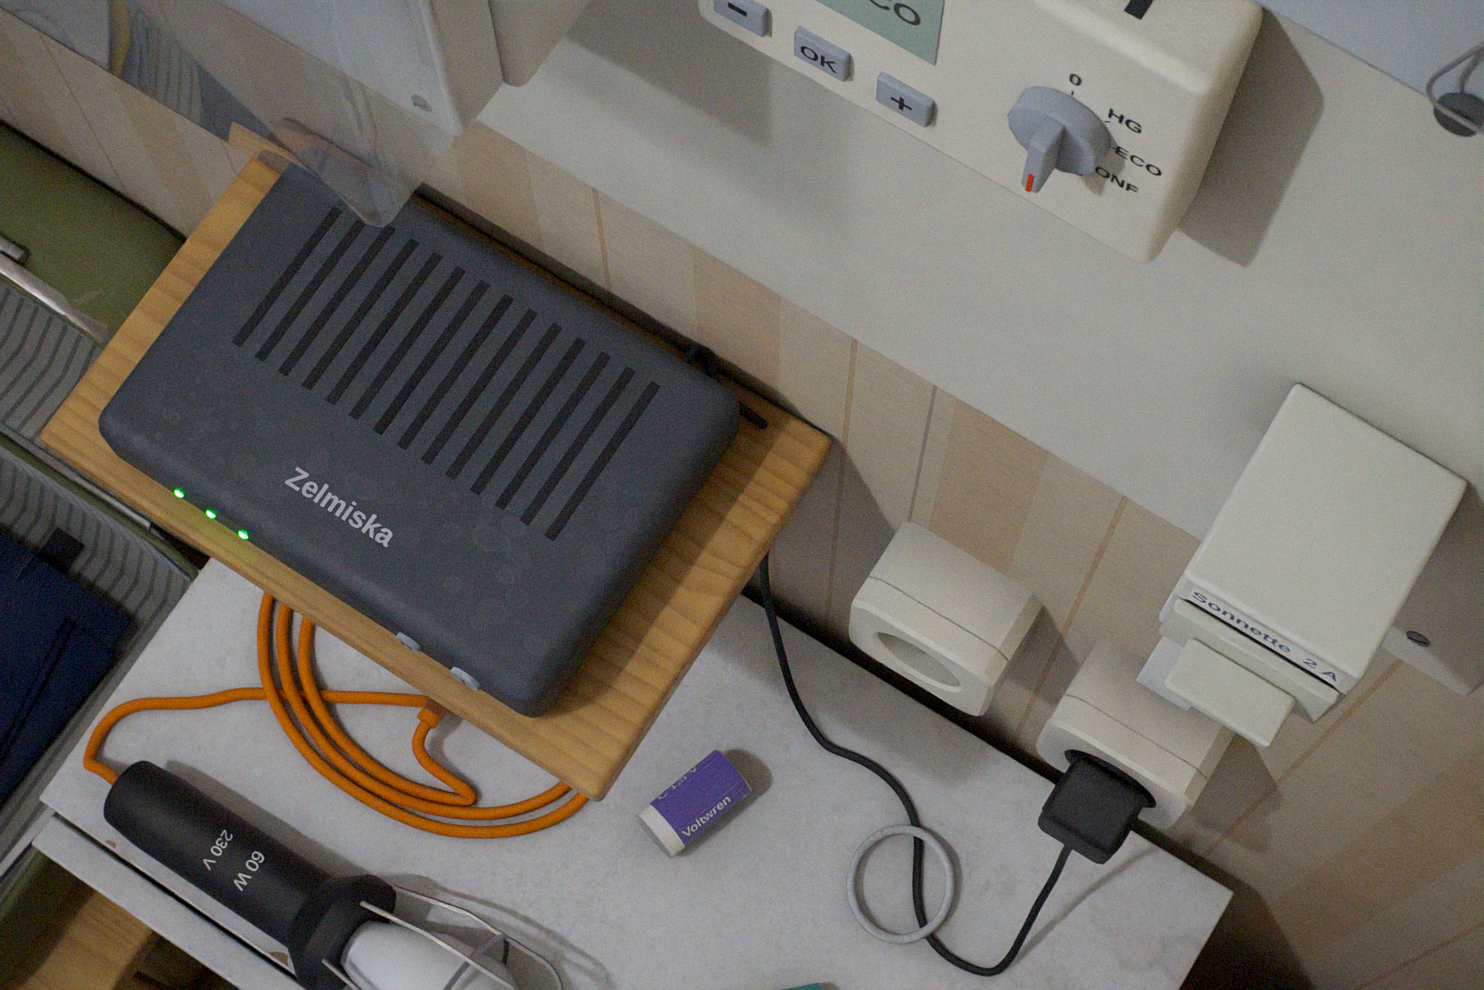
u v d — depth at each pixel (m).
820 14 0.531
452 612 0.843
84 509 1.534
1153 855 1.103
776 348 0.863
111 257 1.180
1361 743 0.864
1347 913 1.067
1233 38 0.470
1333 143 0.504
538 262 0.933
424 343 0.877
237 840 1.064
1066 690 0.932
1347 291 0.555
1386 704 0.816
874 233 0.685
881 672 1.172
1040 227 0.620
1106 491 0.798
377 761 1.118
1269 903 1.129
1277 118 0.509
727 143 0.689
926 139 0.554
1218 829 1.069
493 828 1.102
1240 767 0.972
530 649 0.839
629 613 0.882
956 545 0.938
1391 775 0.875
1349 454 0.602
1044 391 0.712
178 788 1.079
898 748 1.120
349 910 1.037
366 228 0.892
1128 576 0.856
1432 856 0.928
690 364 0.897
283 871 1.057
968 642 0.926
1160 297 0.615
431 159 0.901
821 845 1.105
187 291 0.924
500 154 0.854
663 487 0.859
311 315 0.880
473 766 1.117
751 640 1.137
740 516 0.894
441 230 0.892
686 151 0.712
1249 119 0.516
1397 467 0.601
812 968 1.086
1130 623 0.898
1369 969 1.128
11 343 1.504
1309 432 0.604
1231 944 1.242
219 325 0.879
